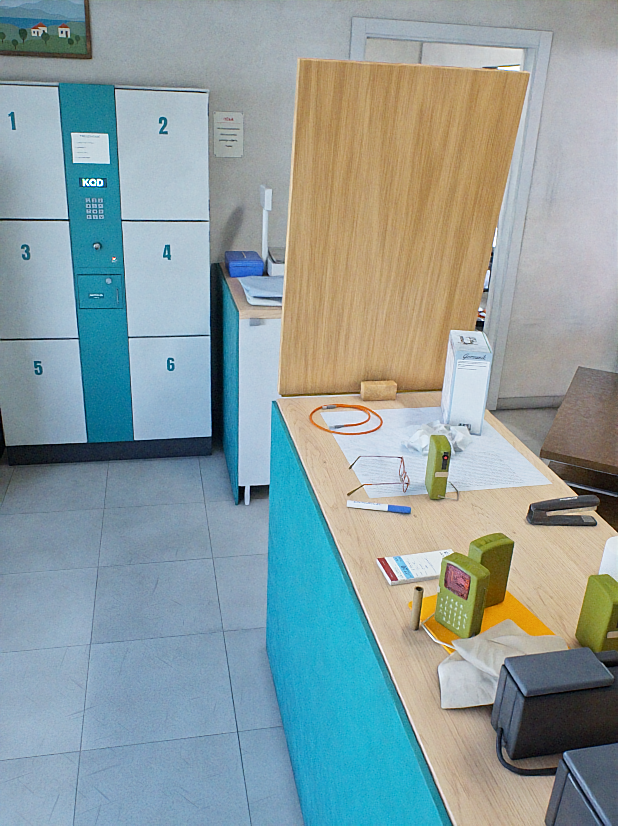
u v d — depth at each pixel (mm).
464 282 2081
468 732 1033
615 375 3899
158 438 3678
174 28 3382
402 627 1236
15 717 2175
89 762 2042
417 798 994
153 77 3446
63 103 3006
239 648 2494
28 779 1981
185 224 3295
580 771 830
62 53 3317
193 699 2274
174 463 3713
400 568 1375
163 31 3378
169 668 2392
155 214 3250
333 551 1446
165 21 3363
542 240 4171
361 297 2046
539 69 3776
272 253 3577
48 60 3331
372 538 1483
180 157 3179
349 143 1804
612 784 815
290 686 2021
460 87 1780
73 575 2826
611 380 3824
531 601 1315
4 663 2378
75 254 3252
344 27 3525
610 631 1137
